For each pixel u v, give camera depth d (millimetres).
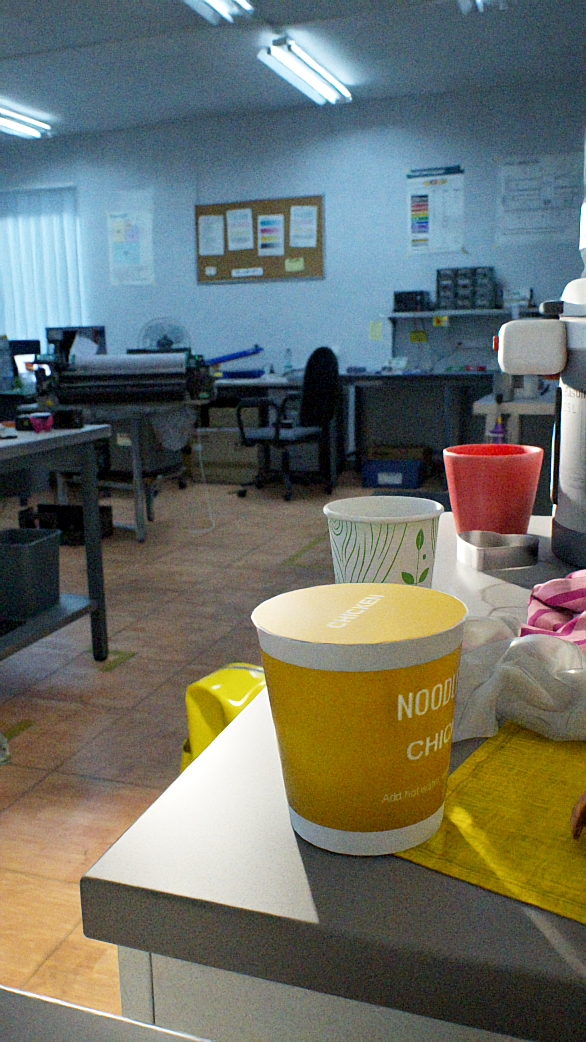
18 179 7683
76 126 7145
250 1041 387
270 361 7238
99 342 6883
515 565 861
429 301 6678
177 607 3656
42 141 7538
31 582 2816
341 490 6307
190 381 4715
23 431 2815
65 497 5244
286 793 413
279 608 415
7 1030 290
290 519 5353
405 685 369
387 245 6746
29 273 7746
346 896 365
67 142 7462
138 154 7272
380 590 438
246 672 2000
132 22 4834
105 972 1555
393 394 6952
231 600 3735
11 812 2092
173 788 456
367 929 344
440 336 6745
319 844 398
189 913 366
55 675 2944
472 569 862
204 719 2003
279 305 7121
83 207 7529
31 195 7600
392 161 6615
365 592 436
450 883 372
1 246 7799
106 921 381
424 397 6875
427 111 6465
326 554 4478
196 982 391
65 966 1572
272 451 6614
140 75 5807
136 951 401
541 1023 322
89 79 5869
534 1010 322
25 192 7685
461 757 482
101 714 2628
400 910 355
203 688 1974
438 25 4998
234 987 384
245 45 5261
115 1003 1482
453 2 4655
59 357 4782
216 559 4431
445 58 5604
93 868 389
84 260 7622
